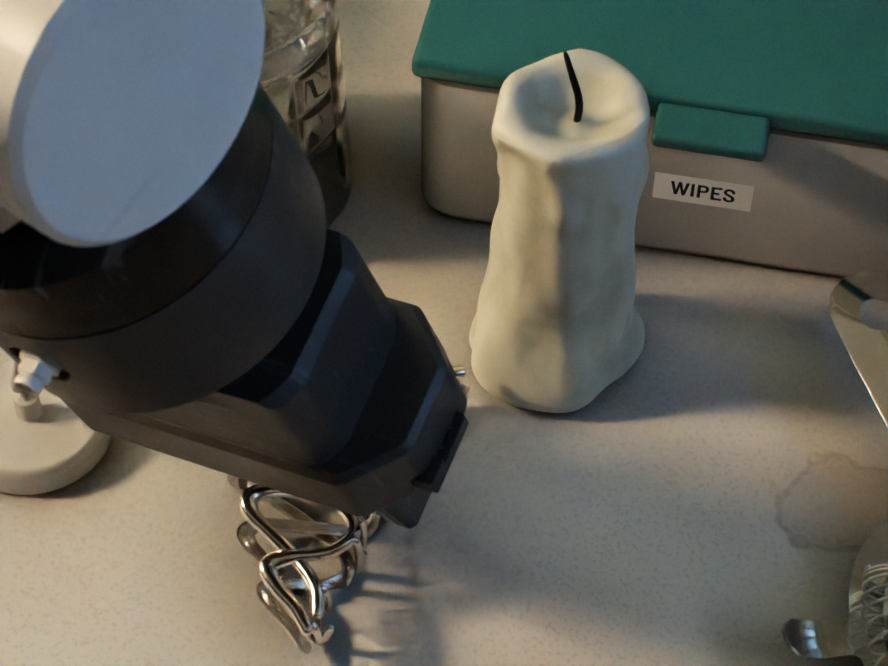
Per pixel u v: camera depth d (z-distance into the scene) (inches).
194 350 19.10
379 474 21.66
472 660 24.26
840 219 27.11
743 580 25.01
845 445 26.32
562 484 25.88
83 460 25.65
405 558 25.15
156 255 17.80
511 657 24.29
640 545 25.31
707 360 27.17
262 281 19.13
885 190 26.56
